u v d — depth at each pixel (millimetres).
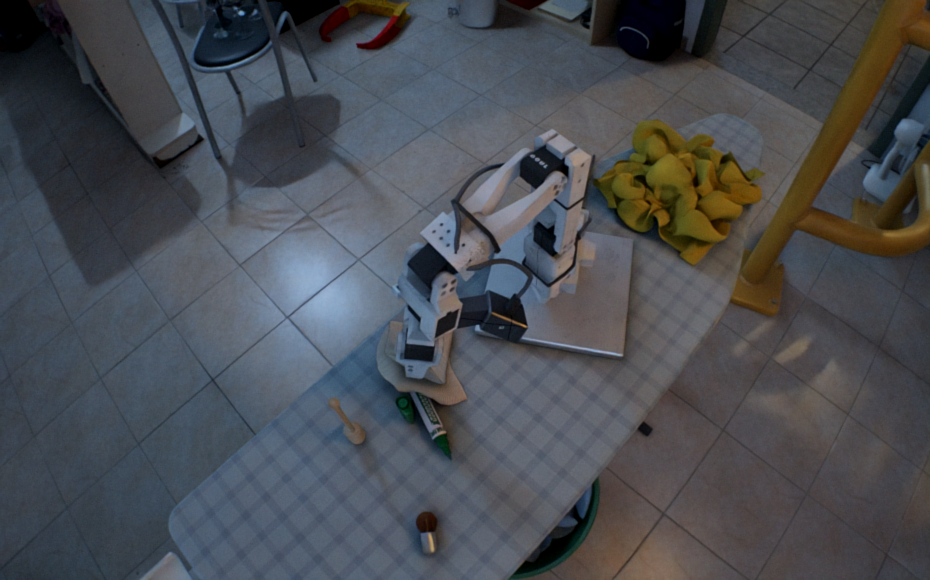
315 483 579
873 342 1621
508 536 550
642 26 2318
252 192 1997
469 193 1977
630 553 1295
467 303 521
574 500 574
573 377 653
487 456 600
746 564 1263
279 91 2357
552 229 586
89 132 2264
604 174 809
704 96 2324
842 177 2053
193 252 1838
